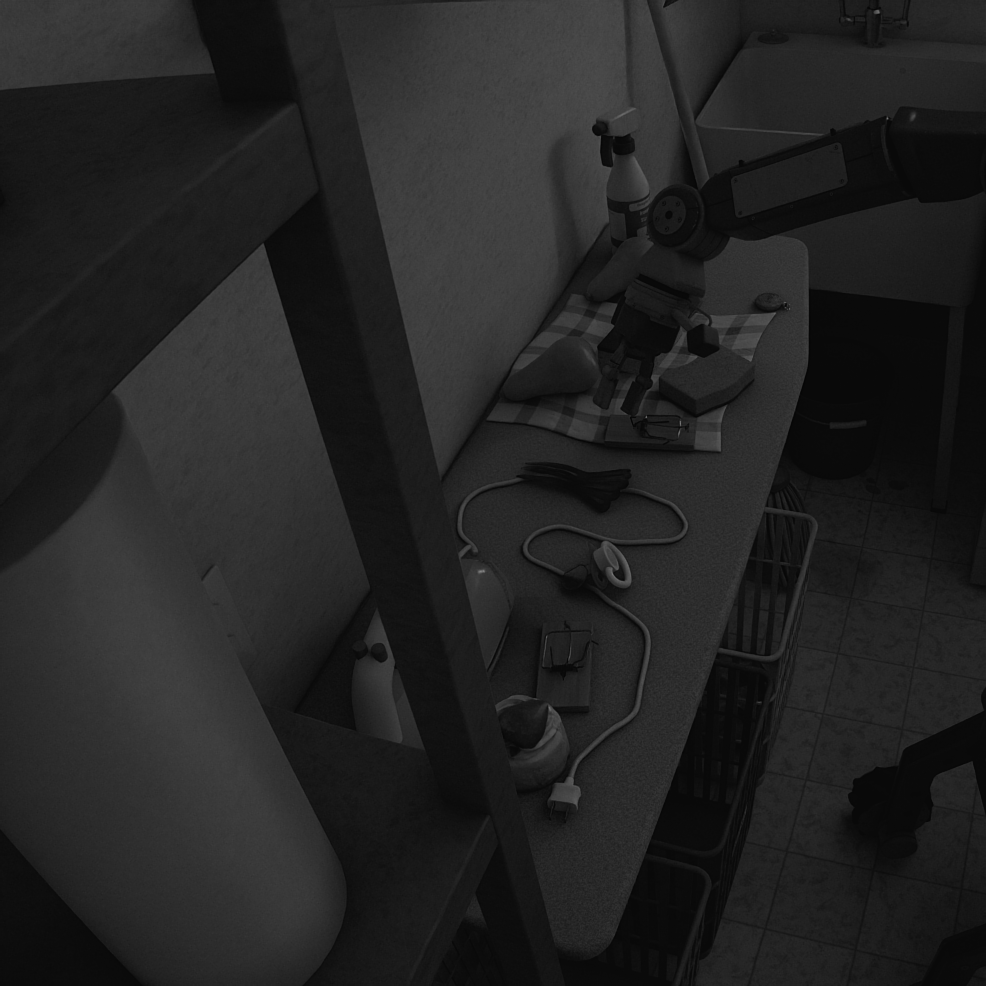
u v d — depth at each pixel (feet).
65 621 0.981
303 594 3.274
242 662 2.988
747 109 7.443
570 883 2.716
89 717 1.049
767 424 3.986
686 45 6.270
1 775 1.066
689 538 3.602
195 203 0.847
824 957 5.275
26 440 0.720
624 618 3.380
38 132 1.021
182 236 0.839
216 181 0.866
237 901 1.331
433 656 1.462
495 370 4.363
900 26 6.843
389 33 3.192
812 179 3.170
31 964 1.589
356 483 1.279
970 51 6.791
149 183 0.852
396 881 1.643
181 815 1.196
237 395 2.816
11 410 0.703
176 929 1.305
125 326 0.797
